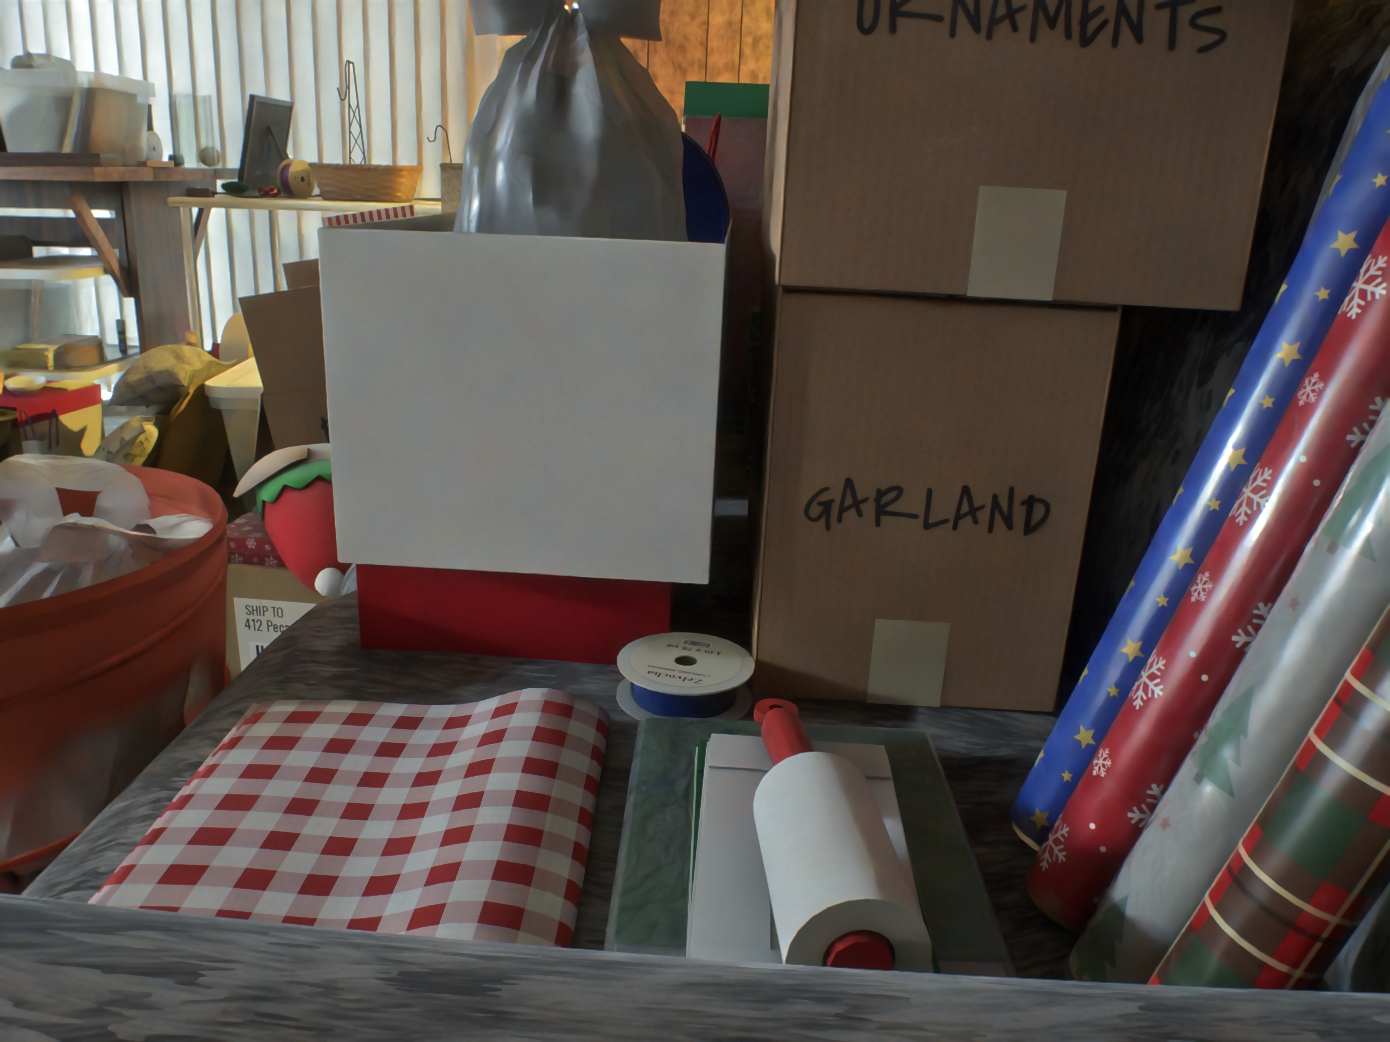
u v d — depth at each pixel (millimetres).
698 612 816
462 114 2981
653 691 638
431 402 614
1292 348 431
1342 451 384
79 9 2933
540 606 700
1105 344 596
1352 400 380
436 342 602
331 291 596
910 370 607
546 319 595
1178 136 547
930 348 602
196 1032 188
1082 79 540
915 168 559
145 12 2924
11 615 592
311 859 487
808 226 572
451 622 706
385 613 706
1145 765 432
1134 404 689
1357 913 319
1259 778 369
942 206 565
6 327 2630
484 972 219
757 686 677
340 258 590
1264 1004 223
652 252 580
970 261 573
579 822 521
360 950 226
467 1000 205
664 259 581
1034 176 557
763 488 652
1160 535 476
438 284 592
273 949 223
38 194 2520
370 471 629
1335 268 419
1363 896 317
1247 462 444
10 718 614
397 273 591
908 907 367
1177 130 546
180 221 2718
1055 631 654
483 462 624
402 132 3001
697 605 910
